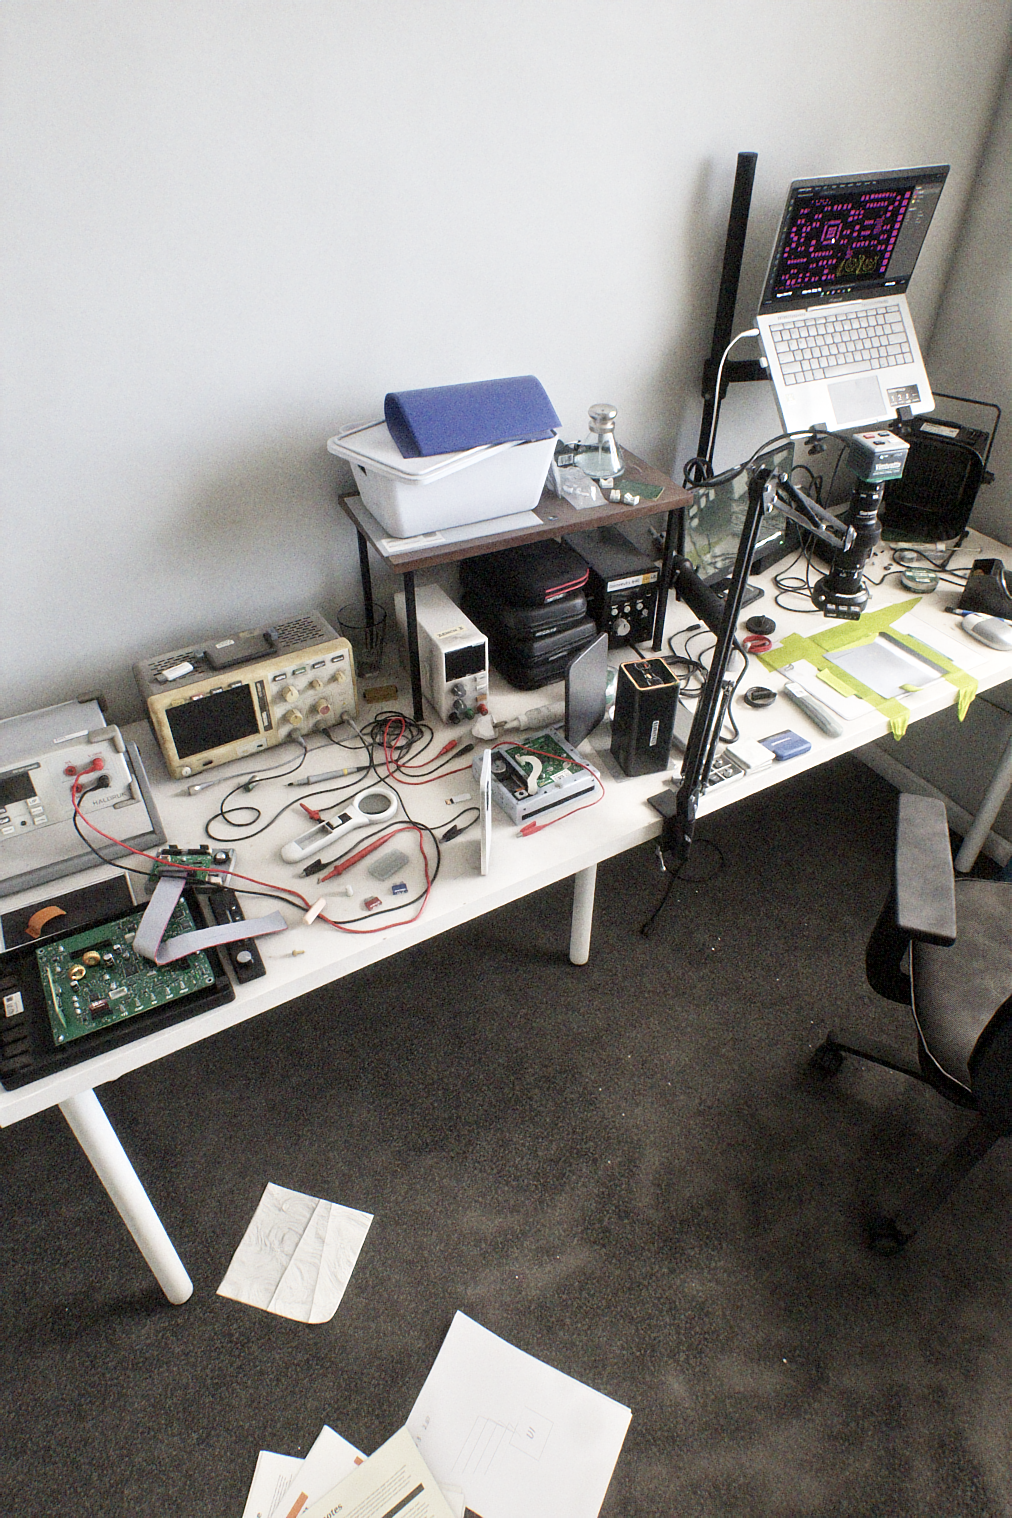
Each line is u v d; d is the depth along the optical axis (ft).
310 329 4.439
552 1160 5.706
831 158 5.359
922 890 4.465
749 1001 6.561
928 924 4.311
